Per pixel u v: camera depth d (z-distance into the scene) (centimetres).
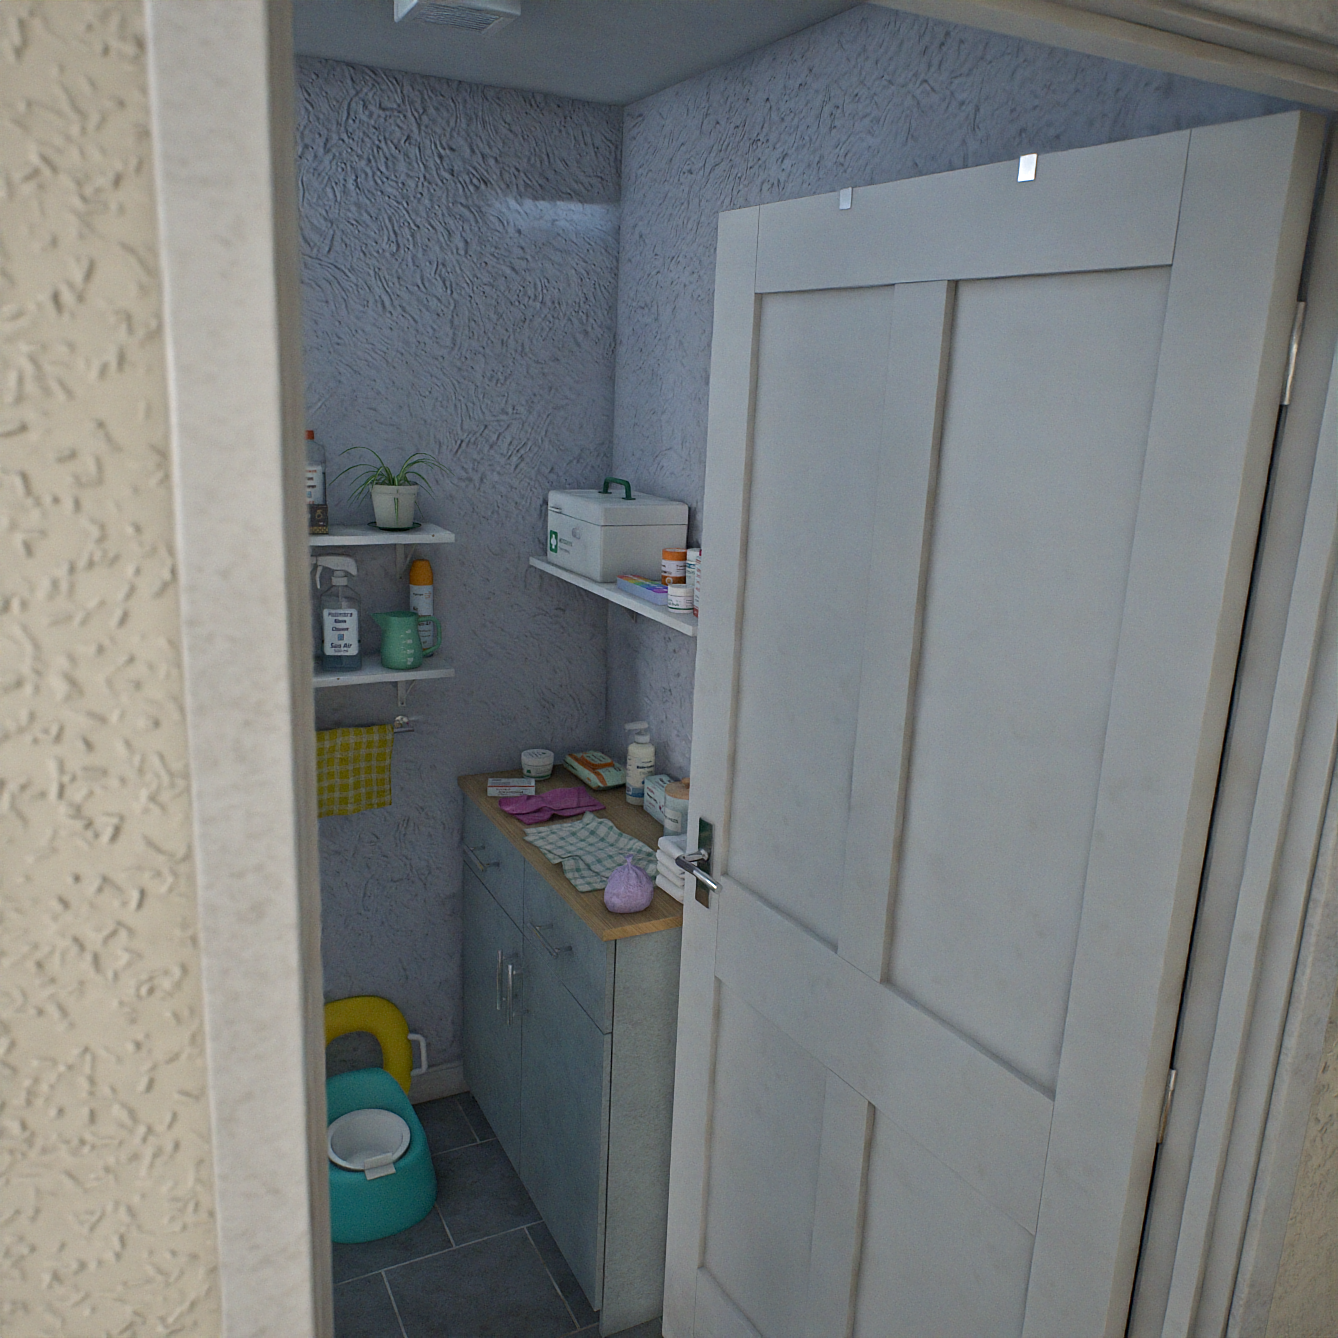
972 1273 146.6
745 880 183.5
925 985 149.5
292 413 59.5
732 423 173.1
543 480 264.8
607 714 285.1
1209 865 116.9
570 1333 219.9
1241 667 112.1
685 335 235.9
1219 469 106.8
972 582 136.3
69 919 57.6
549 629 274.2
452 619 262.5
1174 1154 122.7
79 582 54.2
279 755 59.1
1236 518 106.0
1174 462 110.7
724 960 188.5
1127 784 118.5
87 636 54.9
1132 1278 127.9
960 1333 149.6
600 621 279.9
